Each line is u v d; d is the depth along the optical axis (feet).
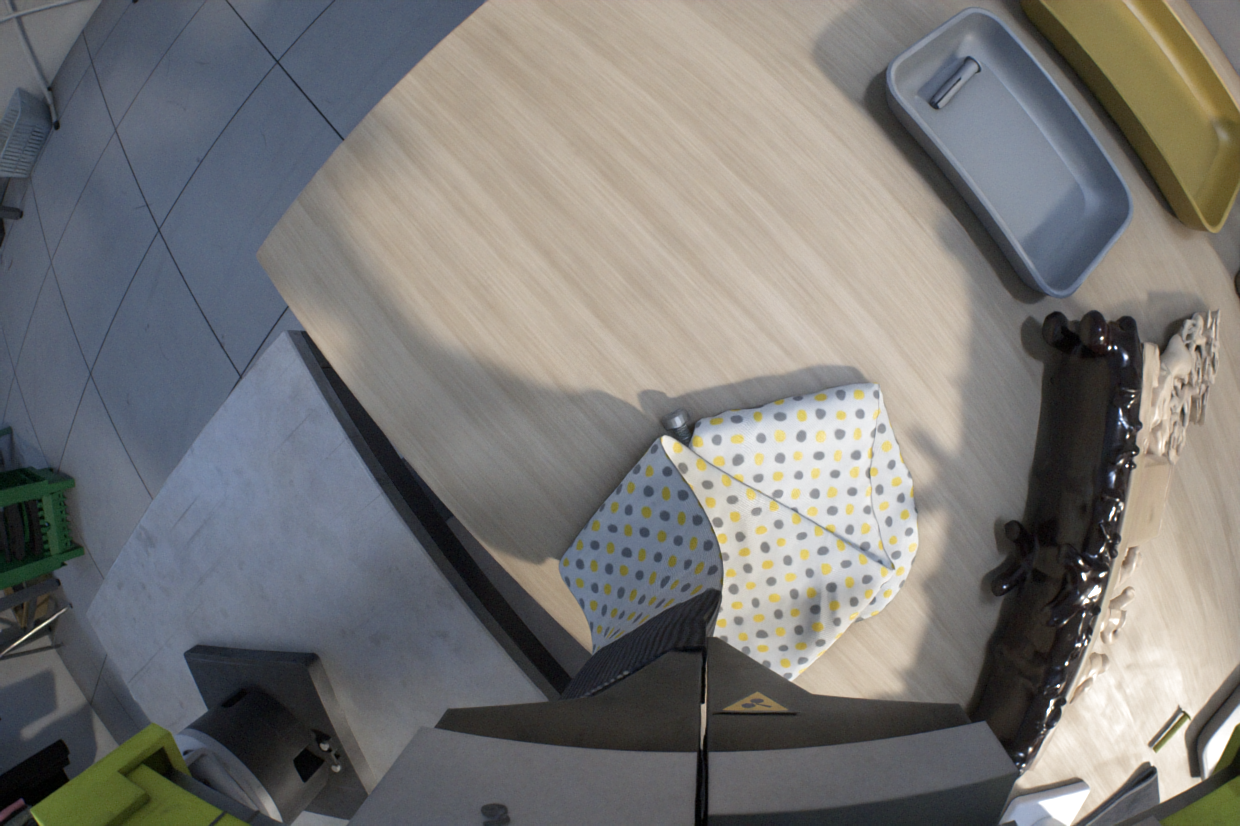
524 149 0.631
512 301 0.646
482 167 0.637
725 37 0.598
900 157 0.592
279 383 0.895
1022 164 0.563
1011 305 0.593
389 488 0.918
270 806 0.700
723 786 0.170
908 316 0.608
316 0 3.419
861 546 0.619
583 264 0.636
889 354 0.613
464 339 0.654
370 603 0.912
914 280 0.604
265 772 0.739
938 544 0.624
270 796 0.714
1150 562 0.593
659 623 0.416
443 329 0.656
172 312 3.743
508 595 2.514
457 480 0.669
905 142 0.590
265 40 3.485
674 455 0.614
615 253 0.632
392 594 0.906
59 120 3.822
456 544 1.008
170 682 1.011
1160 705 0.603
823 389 0.623
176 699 1.016
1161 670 0.600
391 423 0.671
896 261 0.604
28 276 4.010
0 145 3.430
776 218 0.613
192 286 3.702
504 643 0.914
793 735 0.206
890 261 0.605
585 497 0.656
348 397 0.977
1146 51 0.513
